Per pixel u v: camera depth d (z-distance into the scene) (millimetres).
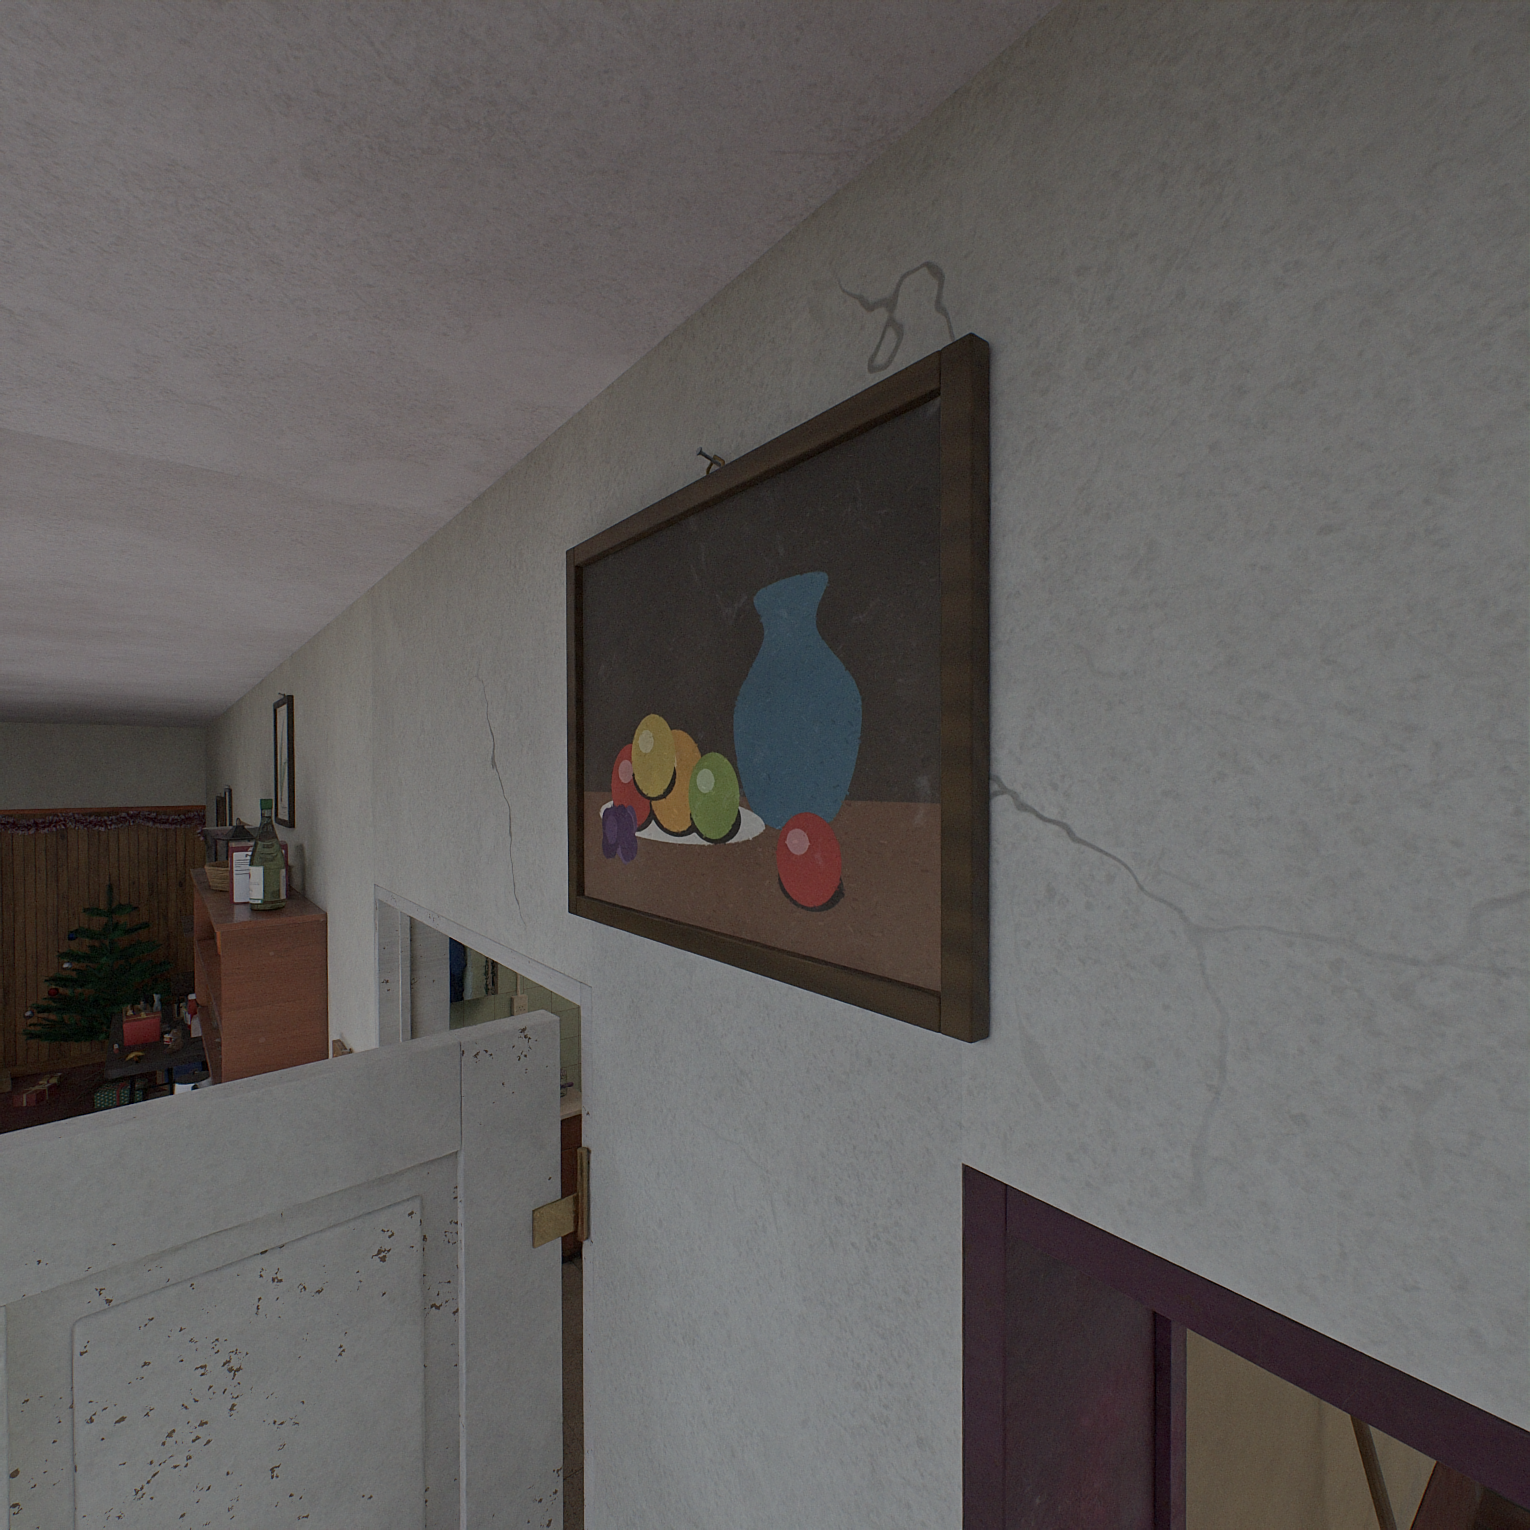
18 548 1341
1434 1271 286
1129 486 372
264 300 644
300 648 2378
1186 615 352
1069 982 399
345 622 1837
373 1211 711
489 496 1062
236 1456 635
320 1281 677
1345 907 307
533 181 516
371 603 1624
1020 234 417
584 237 570
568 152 492
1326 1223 313
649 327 685
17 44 418
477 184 519
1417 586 288
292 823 2494
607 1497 815
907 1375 488
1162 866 362
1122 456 375
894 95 452
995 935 434
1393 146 292
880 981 478
